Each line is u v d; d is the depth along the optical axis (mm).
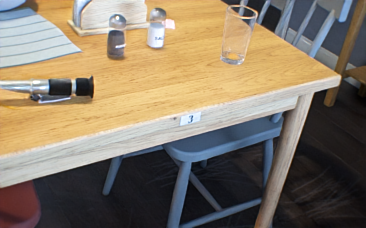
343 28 2734
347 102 2567
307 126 2319
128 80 957
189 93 947
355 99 2606
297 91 1042
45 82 841
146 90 935
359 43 2668
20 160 744
